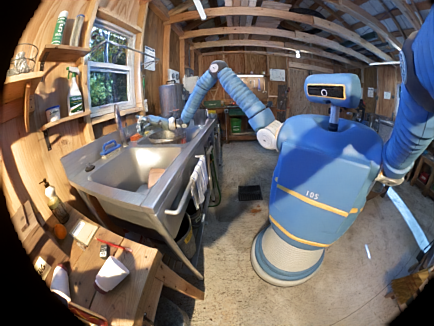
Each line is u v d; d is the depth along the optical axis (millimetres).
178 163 543
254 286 560
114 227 598
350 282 350
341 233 369
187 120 809
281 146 563
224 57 3257
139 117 696
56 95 228
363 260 466
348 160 329
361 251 558
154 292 160
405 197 784
